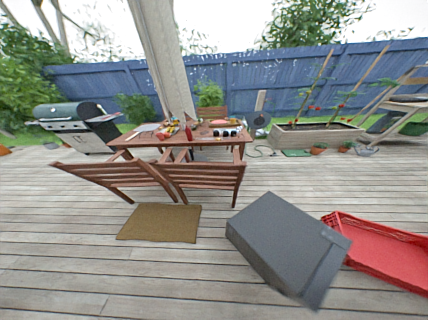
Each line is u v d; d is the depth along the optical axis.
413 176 1.460
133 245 0.980
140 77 3.125
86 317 0.682
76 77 3.176
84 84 3.302
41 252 0.971
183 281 0.786
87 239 1.037
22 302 0.744
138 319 0.674
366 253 0.851
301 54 2.646
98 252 0.951
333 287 0.747
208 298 0.719
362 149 2.035
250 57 2.714
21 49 2.858
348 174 1.546
